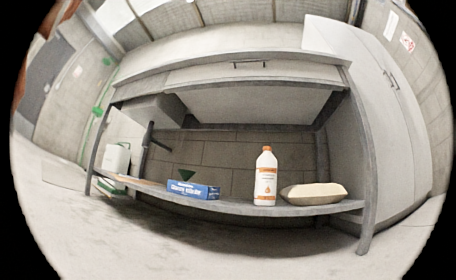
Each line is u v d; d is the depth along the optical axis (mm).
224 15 1799
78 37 988
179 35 2072
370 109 470
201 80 591
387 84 483
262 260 361
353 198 496
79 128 1657
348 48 647
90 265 82
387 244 146
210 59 614
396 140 370
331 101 663
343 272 160
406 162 305
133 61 2150
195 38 1856
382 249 143
